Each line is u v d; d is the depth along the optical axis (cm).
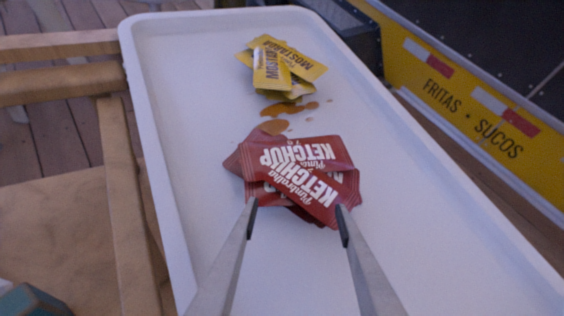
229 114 25.4
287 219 20.1
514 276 19.9
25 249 33.8
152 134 20.8
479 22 120.2
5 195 37.3
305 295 17.3
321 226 19.0
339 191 19.1
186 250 16.3
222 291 9.6
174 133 23.3
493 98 126.1
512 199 125.4
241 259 12.5
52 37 27.8
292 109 26.9
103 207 38.2
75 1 169.1
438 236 21.0
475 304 18.4
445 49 133.9
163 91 26.0
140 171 42.2
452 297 18.5
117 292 32.5
